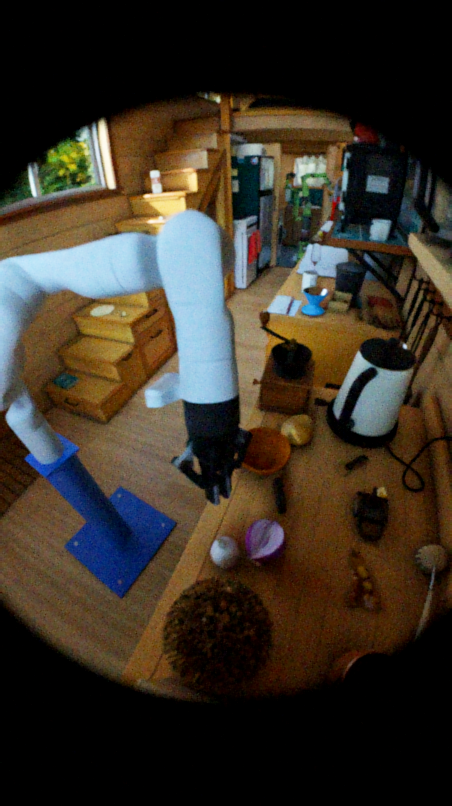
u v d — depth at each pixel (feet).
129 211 7.835
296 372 2.203
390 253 3.553
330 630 1.212
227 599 1.048
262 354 8.449
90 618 3.464
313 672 1.068
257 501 1.783
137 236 0.937
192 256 0.814
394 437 2.126
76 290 1.065
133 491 5.074
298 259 12.328
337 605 1.299
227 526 1.665
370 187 3.574
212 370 0.990
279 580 1.418
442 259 1.035
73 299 6.885
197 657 0.897
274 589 1.384
